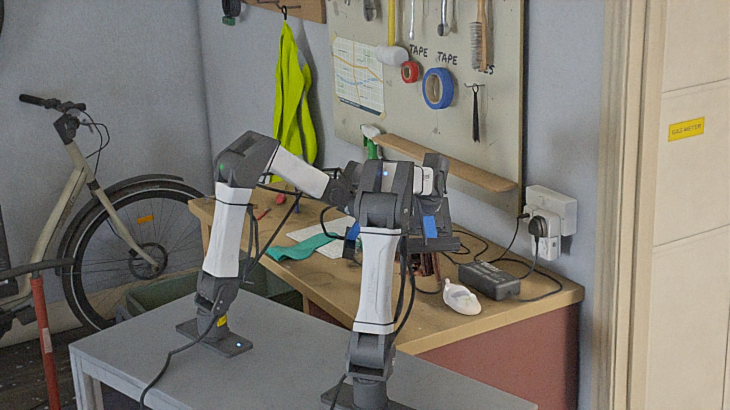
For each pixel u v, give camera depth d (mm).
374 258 1889
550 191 2519
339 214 3038
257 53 3872
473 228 2862
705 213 2655
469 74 2674
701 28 2465
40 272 3865
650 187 2341
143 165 4366
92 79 4157
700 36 2470
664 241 2603
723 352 2849
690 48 2464
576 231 2484
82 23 4078
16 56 3985
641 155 2301
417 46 2858
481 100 2651
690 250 2664
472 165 2746
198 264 4627
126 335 2270
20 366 4081
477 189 2749
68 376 3987
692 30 2451
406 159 3034
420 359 2114
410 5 2847
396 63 2866
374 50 3061
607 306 2428
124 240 4087
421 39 2834
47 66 4053
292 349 2176
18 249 4189
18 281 4225
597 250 2408
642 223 2360
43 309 3457
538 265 2627
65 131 3782
